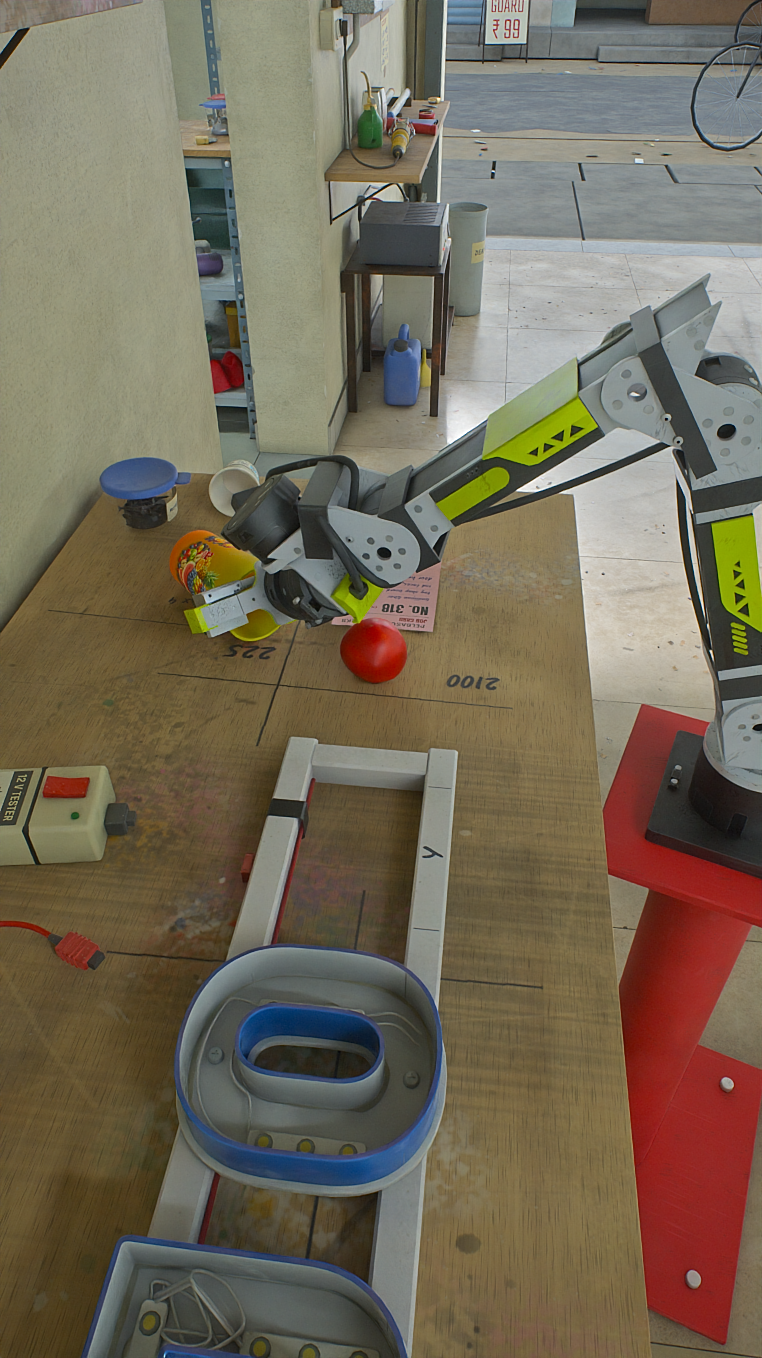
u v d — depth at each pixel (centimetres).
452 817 69.6
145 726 80.9
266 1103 52.1
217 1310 43.2
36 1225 49.9
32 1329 46.2
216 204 303.4
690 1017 96.8
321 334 266.7
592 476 67.5
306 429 287.1
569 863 69.1
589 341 371.1
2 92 88.0
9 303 92.2
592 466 286.2
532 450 59.3
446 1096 55.4
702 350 53.8
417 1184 49.2
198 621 75.6
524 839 70.9
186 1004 60.1
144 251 126.5
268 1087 51.0
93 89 107.2
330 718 81.6
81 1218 50.2
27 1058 57.3
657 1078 105.9
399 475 68.1
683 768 84.6
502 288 424.7
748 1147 126.2
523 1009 59.8
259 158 238.1
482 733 80.1
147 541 105.0
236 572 86.2
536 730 80.4
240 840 70.8
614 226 511.3
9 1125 54.1
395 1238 47.2
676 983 93.1
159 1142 53.3
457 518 63.5
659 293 418.8
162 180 131.2
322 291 260.3
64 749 78.6
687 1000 94.5
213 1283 45.2
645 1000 97.9
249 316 265.7
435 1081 49.7
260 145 236.1
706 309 52.8
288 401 281.7
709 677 206.4
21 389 95.9
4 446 93.4
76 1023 59.1
